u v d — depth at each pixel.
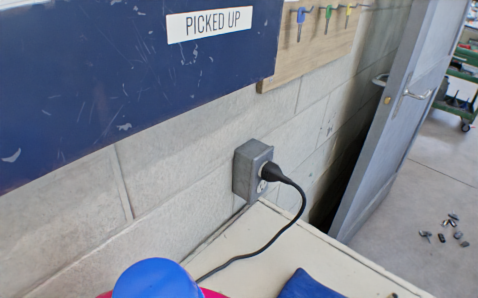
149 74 0.214
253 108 0.449
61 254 0.268
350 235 1.430
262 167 0.449
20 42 0.136
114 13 0.171
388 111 0.765
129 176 0.301
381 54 1.044
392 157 1.323
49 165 0.179
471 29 5.540
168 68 0.226
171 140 0.330
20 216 0.218
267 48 0.328
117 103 0.203
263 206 0.583
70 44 0.158
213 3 0.233
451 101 2.936
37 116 0.160
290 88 0.526
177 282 0.132
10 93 0.142
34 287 0.258
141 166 0.309
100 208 0.287
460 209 1.803
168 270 0.137
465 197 1.910
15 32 0.131
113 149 0.273
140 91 0.214
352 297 0.427
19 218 0.217
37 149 0.168
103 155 0.263
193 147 0.368
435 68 1.055
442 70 1.258
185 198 0.405
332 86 0.721
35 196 0.223
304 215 1.136
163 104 0.238
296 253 0.493
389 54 1.180
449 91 3.849
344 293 0.432
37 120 0.161
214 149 0.410
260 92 0.425
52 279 0.271
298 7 0.400
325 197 1.356
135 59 0.199
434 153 2.387
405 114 0.969
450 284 1.327
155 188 0.343
